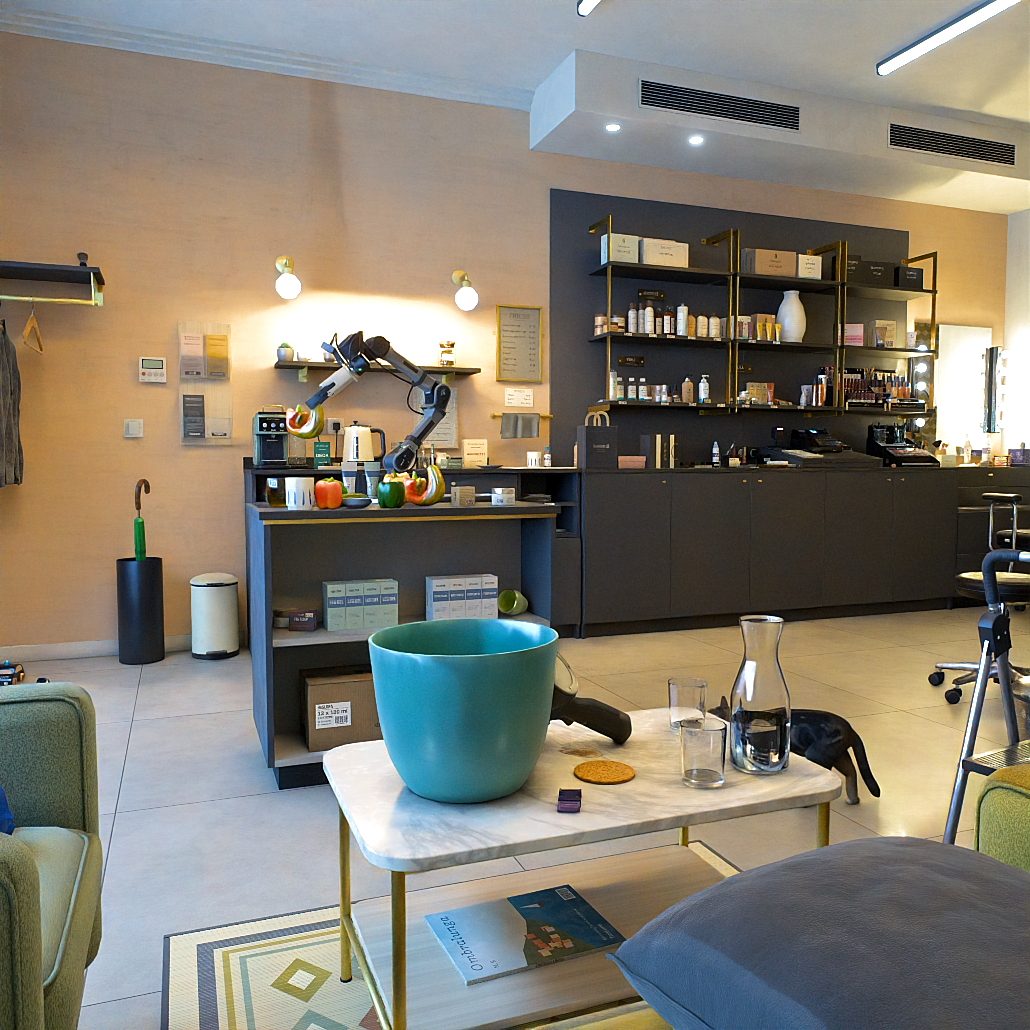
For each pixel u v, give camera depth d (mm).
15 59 3985
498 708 1272
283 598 2702
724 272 5030
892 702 3433
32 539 4118
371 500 2816
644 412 5212
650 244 4951
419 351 4727
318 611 2742
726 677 3832
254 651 2832
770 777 1431
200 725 3137
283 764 2478
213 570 4414
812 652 4334
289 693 2725
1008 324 6190
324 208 4507
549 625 2752
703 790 1375
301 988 1561
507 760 1299
